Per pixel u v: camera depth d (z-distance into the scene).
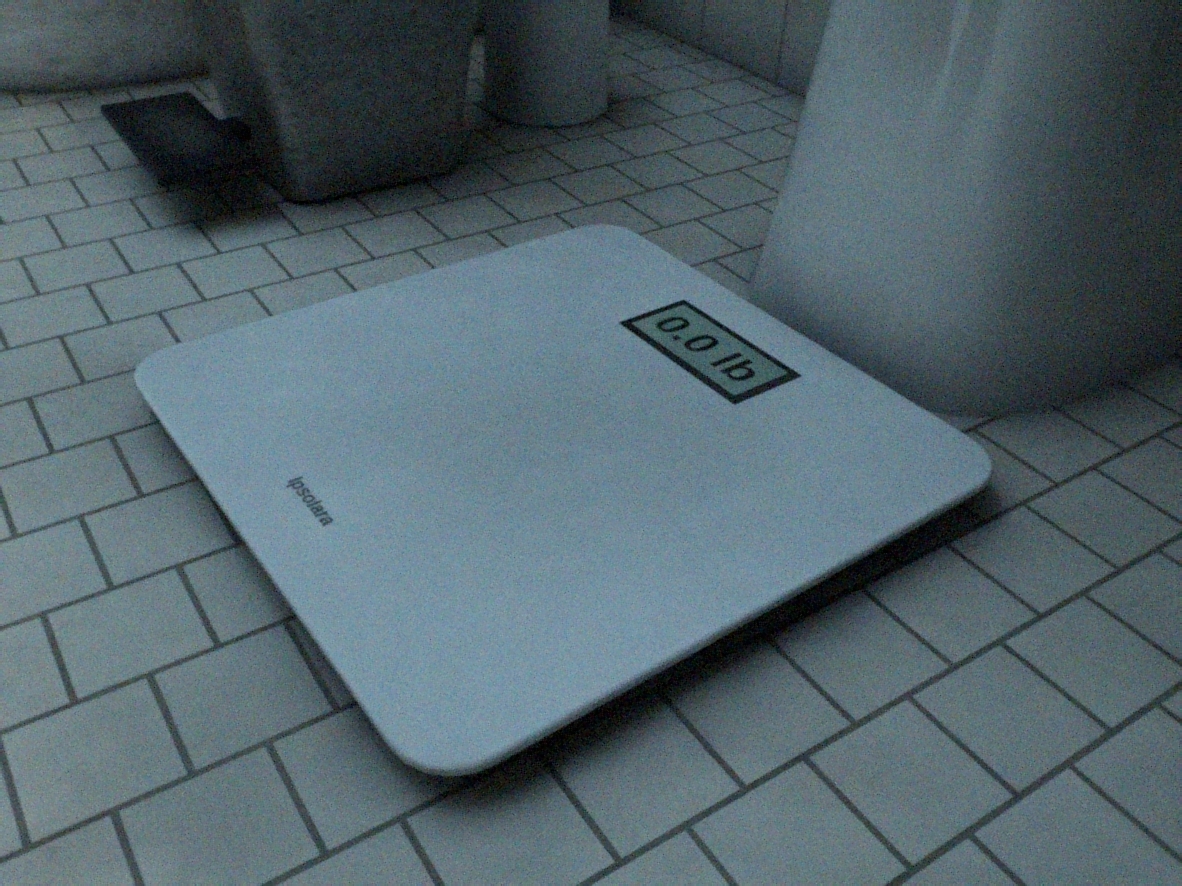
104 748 0.377
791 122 0.882
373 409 0.504
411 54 0.698
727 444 0.493
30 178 0.745
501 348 0.550
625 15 1.105
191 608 0.431
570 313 0.581
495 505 0.453
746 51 0.973
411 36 0.690
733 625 0.405
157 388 0.511
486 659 0.386
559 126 0.854
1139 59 0.476
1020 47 0.474
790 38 0.923
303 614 0.400
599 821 0.361
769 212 0.744
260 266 0.657
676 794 0.371
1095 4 0.458
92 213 0.706
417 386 0.521
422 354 0.543
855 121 0.545
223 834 0.353
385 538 0.434
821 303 0.588
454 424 0.497
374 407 0.506
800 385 0.533
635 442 0.491
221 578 0.445
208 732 0.384
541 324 0.571
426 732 0.360
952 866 0.353
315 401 0.508
